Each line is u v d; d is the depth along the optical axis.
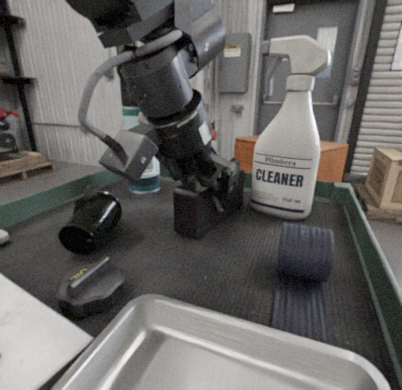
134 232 0.374
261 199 0.432
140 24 0.208
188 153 0.285
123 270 0.292
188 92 0.259
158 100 0.245
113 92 3.562
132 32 0.204
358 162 3.123
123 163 0.237
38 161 3.589
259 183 0.426
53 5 3.451
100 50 3.407
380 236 2.118
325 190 0.514
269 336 0.180
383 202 2.359
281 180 0.404
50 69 3.805
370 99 2.882
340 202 0.489
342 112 3.053
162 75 0.231
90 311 0.228
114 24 0.228
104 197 0.356
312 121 0.377
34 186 3.135
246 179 0.564
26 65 3.929
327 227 0.399
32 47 3.785
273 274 0.290
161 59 0.226
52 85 3.879
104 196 0.355
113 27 0.228
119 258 0.314
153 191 0.531
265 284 0.274
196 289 0.265
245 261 0.312
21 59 3.925
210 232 0.378
